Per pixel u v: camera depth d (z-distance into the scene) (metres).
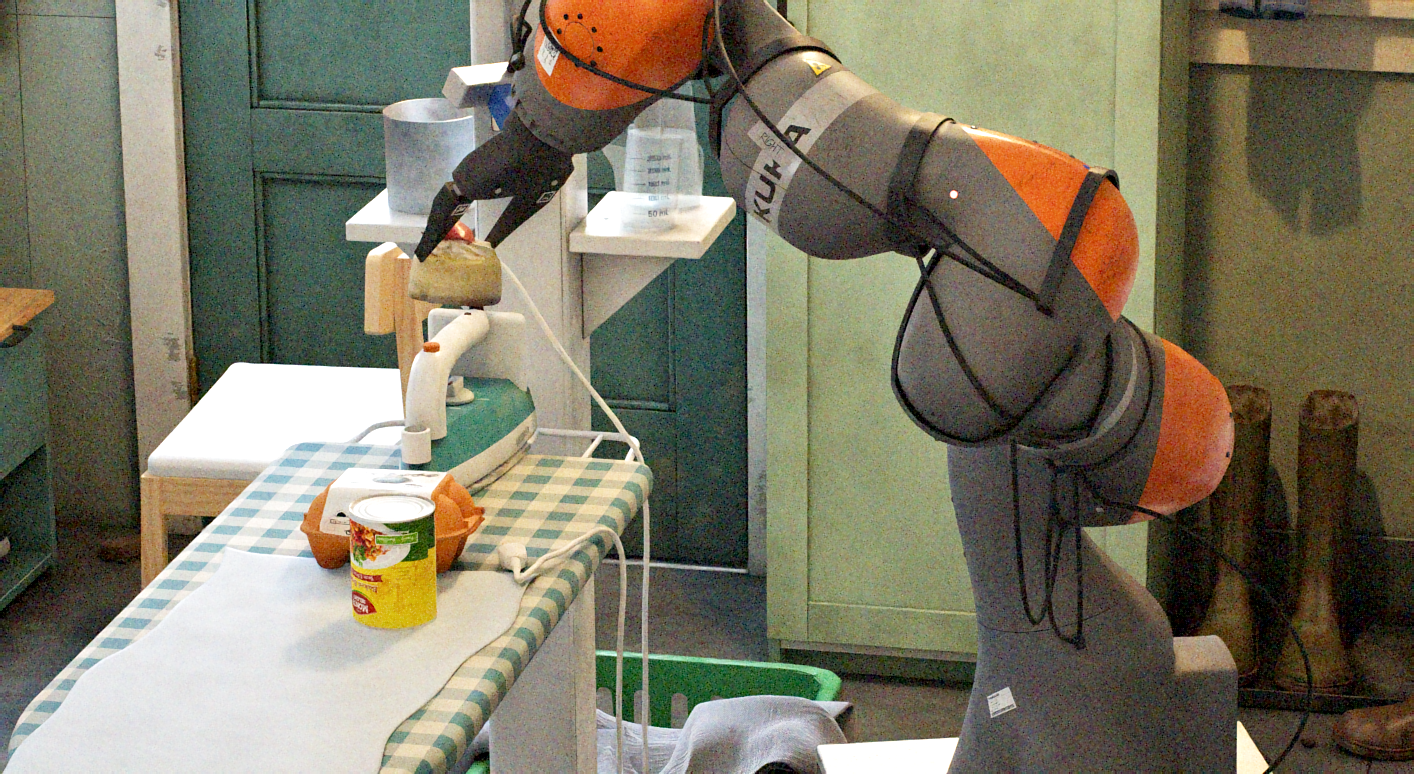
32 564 6.071
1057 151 2.978
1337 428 5.631
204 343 6.220
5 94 6.167
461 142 4.114
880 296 5.486
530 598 3.530
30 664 5.775
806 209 2.995
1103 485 3.284
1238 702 5.576
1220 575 5.719
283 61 6.067
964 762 3.445
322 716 3.267
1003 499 3.342
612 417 3.963
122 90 6.099
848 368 5.528
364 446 3.942
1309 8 5.618
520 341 3.905
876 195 2.978
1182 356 3.290
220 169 6.126
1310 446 5.650
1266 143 5.743
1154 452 3.243
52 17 6.110
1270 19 5.454
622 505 3.774
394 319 5.123
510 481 3.836
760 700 4.791
